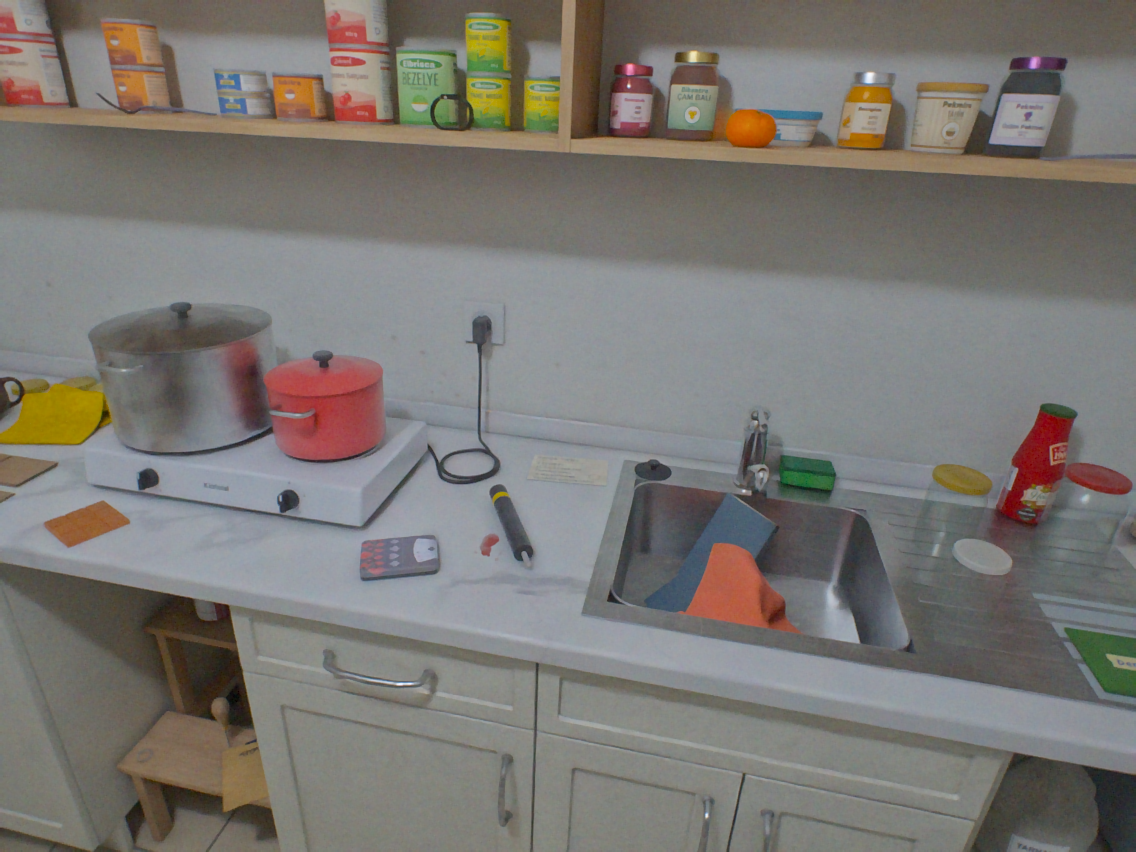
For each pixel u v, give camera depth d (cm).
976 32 103.0
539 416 143.8
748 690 86.9
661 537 135.1
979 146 108.8
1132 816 115.9
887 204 114.9
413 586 100.2
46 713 127.3
